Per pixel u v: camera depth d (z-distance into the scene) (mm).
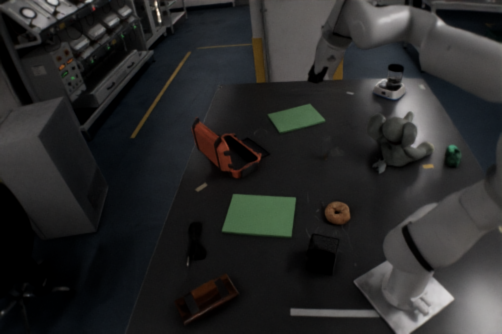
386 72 3719
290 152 1351
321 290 872
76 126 2166
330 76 789
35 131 1713
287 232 1024
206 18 6260
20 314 1734
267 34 1739
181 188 1243
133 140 3090
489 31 3635
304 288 882
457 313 769
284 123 1503
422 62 502
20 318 1713
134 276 1922
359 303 830
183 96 3695
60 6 2887
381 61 3969
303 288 882
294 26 1698
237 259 976
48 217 2050
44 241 2187
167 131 3151
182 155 2826
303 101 1663
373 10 575
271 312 837
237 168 1293
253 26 1716
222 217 1111
